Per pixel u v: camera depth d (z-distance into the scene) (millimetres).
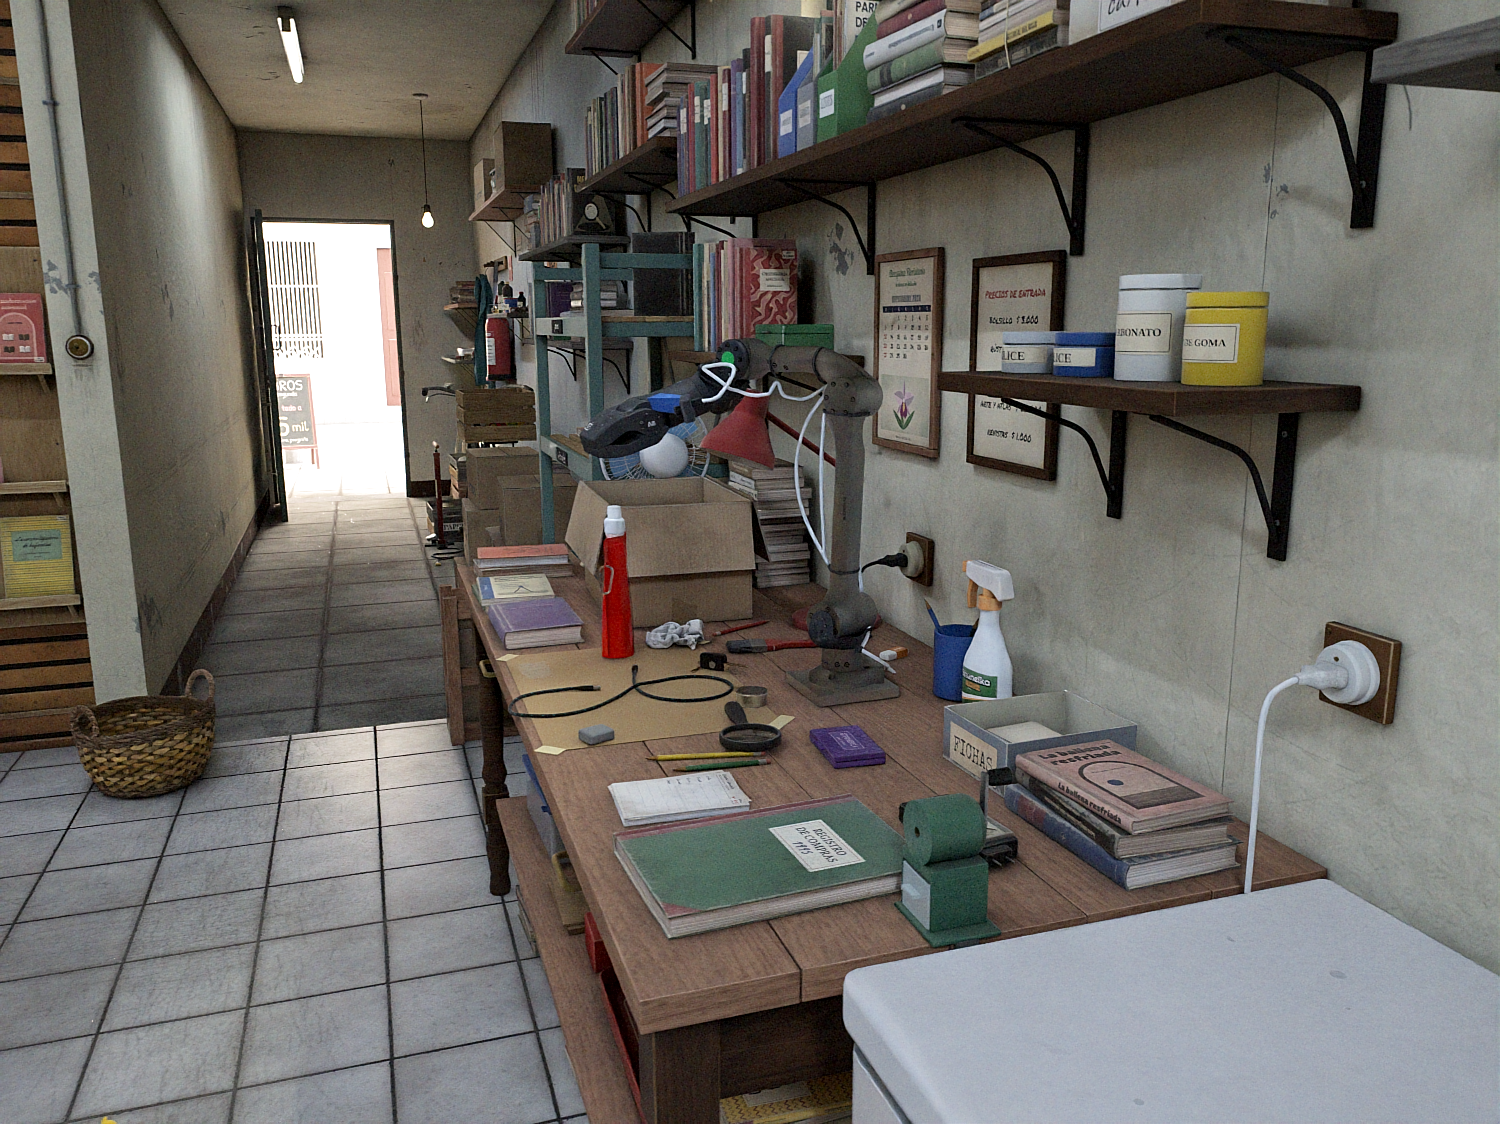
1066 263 1649
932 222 2018
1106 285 1565
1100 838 1236
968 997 931
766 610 2400
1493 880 1075
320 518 8630
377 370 18353
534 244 4944
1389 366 1145
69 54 3493
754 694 1786
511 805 2821
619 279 3756
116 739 3434
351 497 9671
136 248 4286
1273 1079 829
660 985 1044
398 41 6011
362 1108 2132
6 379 3700
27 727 3919
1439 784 1123
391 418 16980
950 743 1563
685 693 1861
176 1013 2430
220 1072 2237
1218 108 1343
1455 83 899
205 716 3600
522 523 4272
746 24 2856
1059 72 1248
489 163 6395
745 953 1096
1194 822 1240
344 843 3222
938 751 1608
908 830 1150
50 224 3559
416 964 2611
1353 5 1156
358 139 9031
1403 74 868
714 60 3117
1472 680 1081
